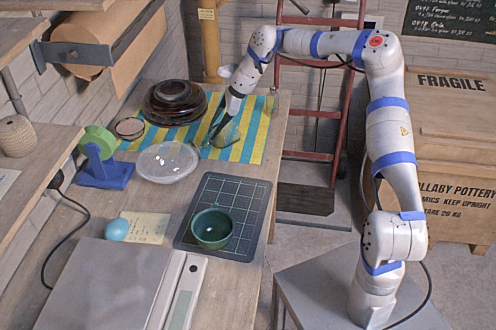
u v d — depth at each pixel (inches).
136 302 36.85
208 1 75.37
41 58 41.85
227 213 43.26
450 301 76.57
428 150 68.30
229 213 43.15
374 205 79.01
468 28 78.37
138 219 46.39
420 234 29.43
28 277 41.05
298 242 86.89
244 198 48.33
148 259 40.12
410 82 79.87
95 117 55.06
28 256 42.91
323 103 96.20
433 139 67.39
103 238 44.58
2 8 33.31
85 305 36.64
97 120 55.67
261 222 45.71
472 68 84.39
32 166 33.38
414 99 75.70
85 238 42.03
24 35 28.14
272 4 82.56
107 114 58.27
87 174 50.57
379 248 29.68
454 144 66.60
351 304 36.96
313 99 95.91
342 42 38.03
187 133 57.45
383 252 29.76
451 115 72.08
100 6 32.00
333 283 40.85
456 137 67.28
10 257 40.69
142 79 67.95
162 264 39.69
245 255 42.61
